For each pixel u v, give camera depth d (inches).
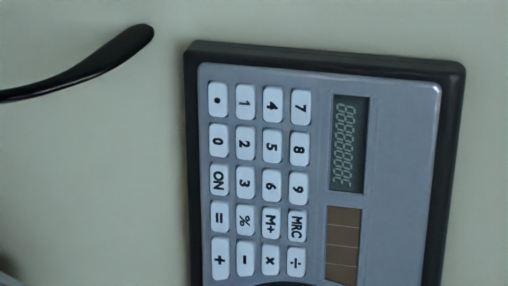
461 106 8.54
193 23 9.06
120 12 9.18
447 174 8.82
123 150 9.94
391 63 8.54
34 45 9.58
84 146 10.03
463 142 9.00
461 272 9.69
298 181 9.09
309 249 9.48
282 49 8.86
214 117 9.01
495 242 9.43
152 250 10.47
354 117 8.71
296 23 8.82
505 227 9.33
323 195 9.14
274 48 8.89
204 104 8.97
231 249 9.70
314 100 8.69
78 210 10.45
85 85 9.67
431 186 8.89
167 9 9.05
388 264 9.35
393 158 8.78
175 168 9.89
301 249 9.46
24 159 10.29
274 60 8.66
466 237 9.48
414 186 8.87
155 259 10.52
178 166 9.87
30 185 10.44
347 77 8.52
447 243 9.56
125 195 10.20
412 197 8.93
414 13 8.51
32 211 10.60
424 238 9.13
